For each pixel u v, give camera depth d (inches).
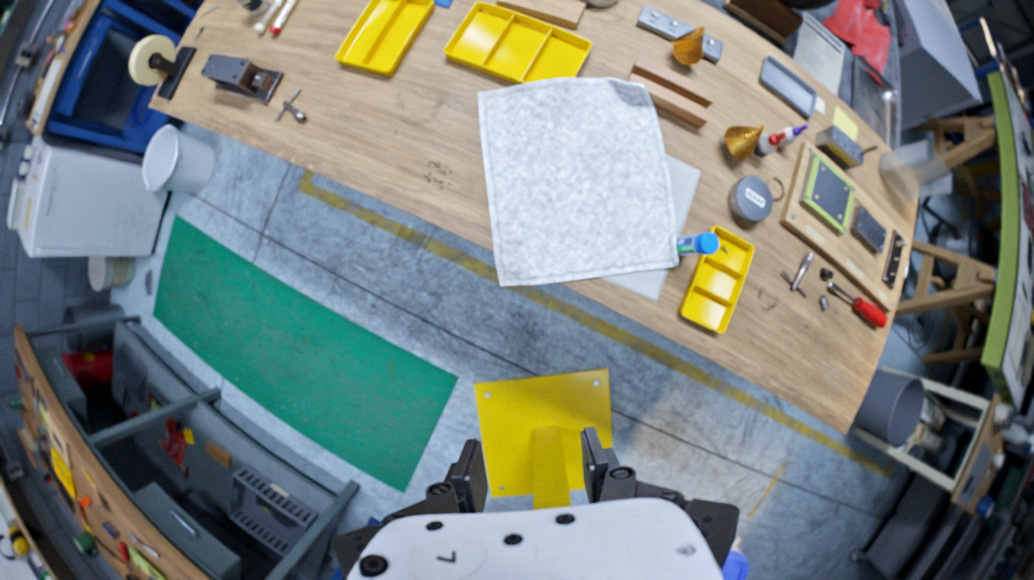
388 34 19.26
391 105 19.71
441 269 55.32
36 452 30.35
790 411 51.65
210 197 58.53
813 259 18.00
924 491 39.13
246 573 49.37
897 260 16.16
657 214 18.70
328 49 19.76
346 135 20.09
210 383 61.67
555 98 17.98
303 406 59.28
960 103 20.92
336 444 59.24
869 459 50.05
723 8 19.79
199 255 59.43
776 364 18.76
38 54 19.03
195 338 60.99
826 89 16.72
